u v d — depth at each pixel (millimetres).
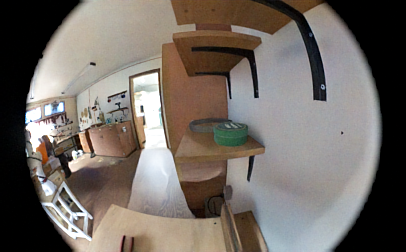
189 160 241
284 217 123
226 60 319
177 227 230
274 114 199
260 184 260
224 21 112
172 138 659
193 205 864
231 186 601
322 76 60
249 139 308
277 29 98
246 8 69
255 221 222
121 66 1908
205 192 810
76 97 1894
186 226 236
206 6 74
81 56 590
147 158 2102
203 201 848
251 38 165
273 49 143
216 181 776
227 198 584
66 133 1479
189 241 180
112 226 154
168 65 532
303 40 62
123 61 1697
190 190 796
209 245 157
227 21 111
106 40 708
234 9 76
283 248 68
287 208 126
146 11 539
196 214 864
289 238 74
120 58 1501
